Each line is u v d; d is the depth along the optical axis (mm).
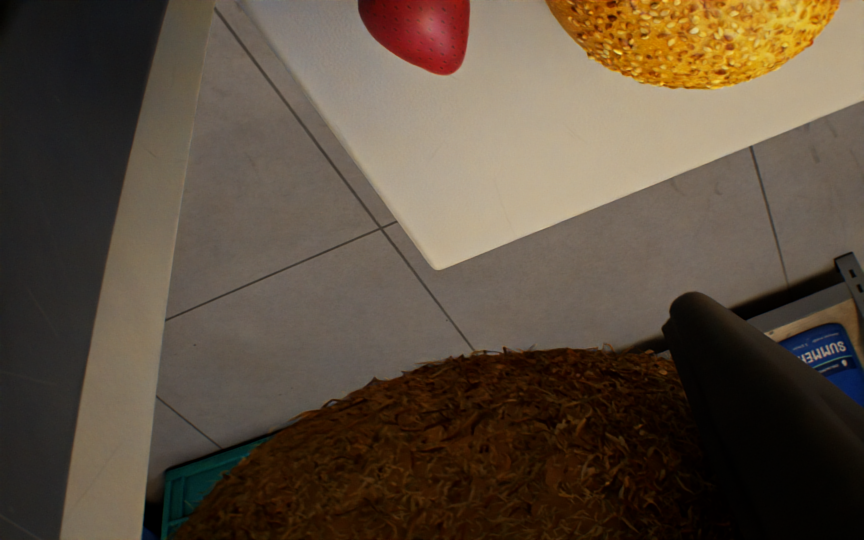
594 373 59
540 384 57
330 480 51
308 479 52
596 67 226
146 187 248
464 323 1698
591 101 234
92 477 182
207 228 1467
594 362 61
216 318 1625
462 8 188
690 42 181
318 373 1765
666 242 1593
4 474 142
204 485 1887
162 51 286
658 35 180
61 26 209
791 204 1554
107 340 206
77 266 184
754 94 236
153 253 239
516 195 255
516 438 51
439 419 54
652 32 180
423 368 68
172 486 1924
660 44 182
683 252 1616
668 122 241
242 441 1912
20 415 151
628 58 190
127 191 238
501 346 1758
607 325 1744
